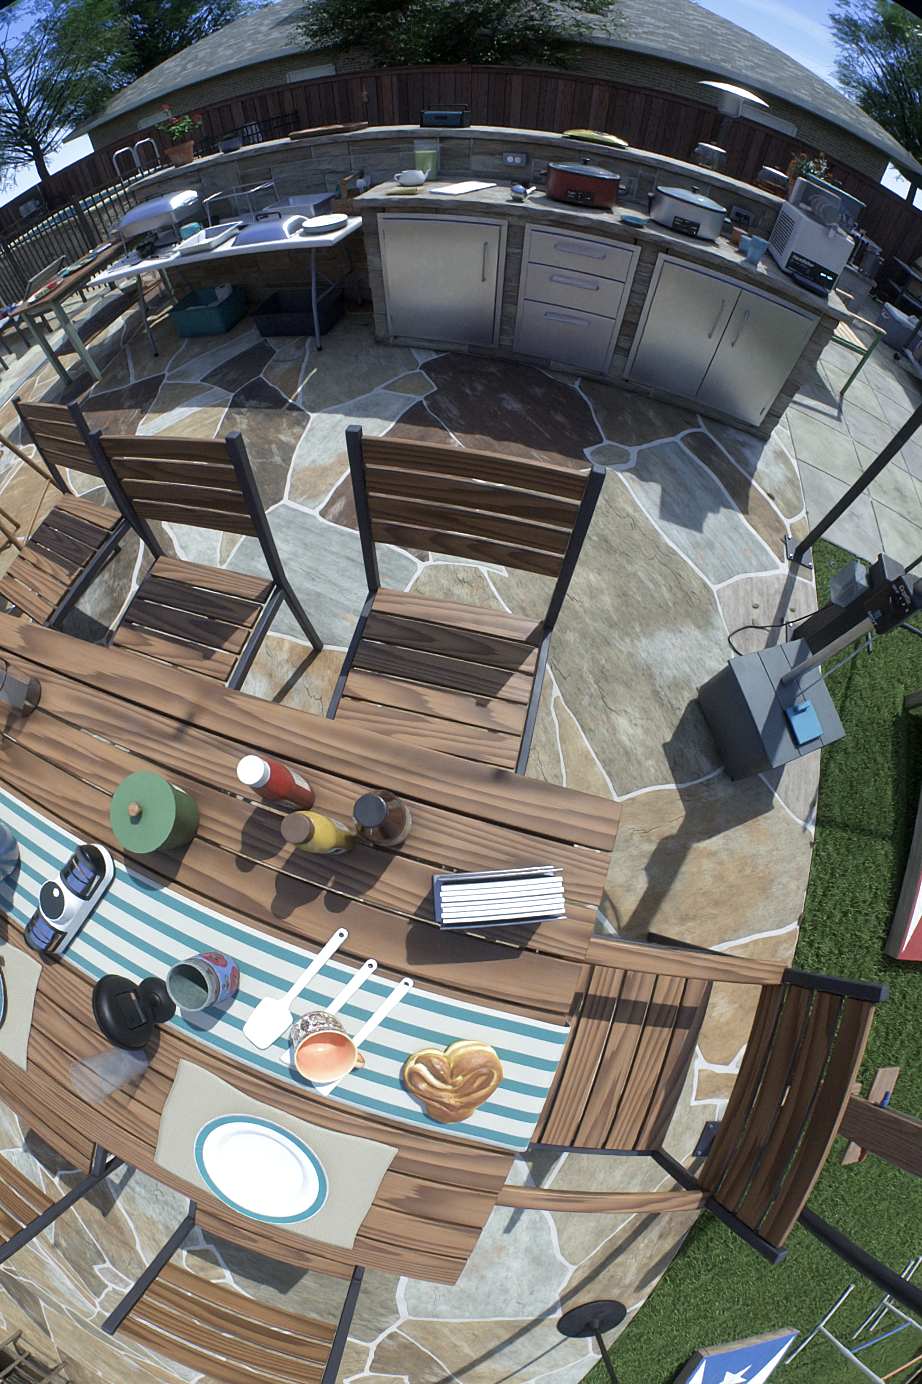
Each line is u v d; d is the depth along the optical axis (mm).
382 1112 603
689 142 2821
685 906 1387
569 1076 866
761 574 1787
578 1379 649
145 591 1238
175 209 1493
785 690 1295
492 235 1493
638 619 1701
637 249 1381
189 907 701
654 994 922
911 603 744
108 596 1748
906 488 2072
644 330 1752
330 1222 520
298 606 1373
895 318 2574
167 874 718
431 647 1176
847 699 1591
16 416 2331
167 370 2301
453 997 668
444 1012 659
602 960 755
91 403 2252
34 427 1085
